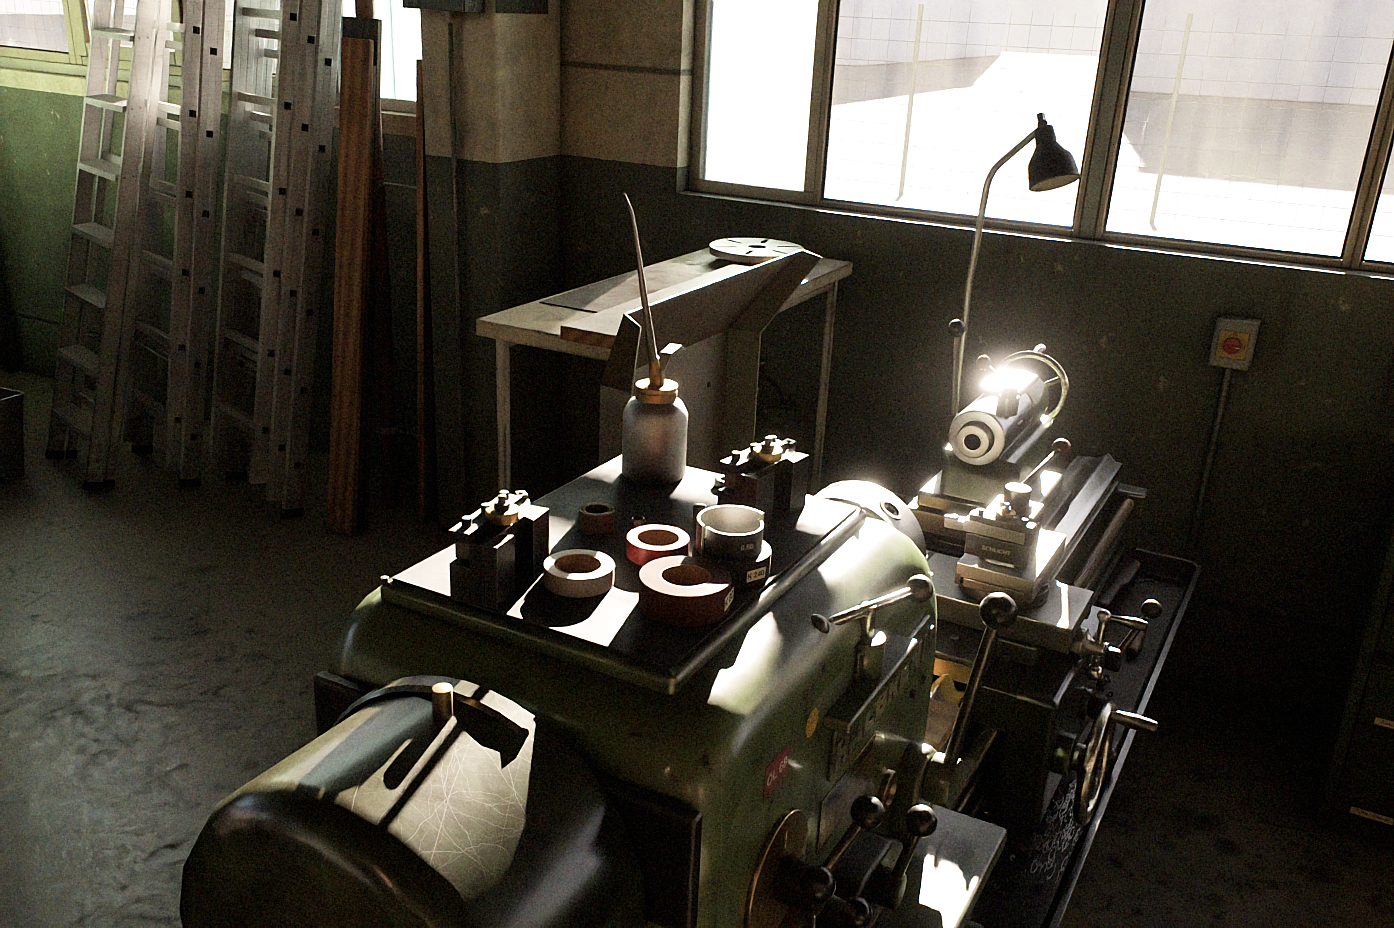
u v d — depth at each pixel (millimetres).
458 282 4074
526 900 880
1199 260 3303
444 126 3949
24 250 5757
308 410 4439
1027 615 1950
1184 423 3446
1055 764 1901
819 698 1140
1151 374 3450
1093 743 1824
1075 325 3511
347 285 4196
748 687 1048
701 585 1094
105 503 4592
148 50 4361
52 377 5949
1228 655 3581
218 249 5130
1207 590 3554
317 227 4259
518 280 4112
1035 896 1877
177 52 4982
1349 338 3187
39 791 2982
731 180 4008
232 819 907
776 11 3768
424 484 4493
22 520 4423
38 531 4343
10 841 2811
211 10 4301
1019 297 3564
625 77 3973
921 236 3651
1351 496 3296
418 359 4319
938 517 2409
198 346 4613
